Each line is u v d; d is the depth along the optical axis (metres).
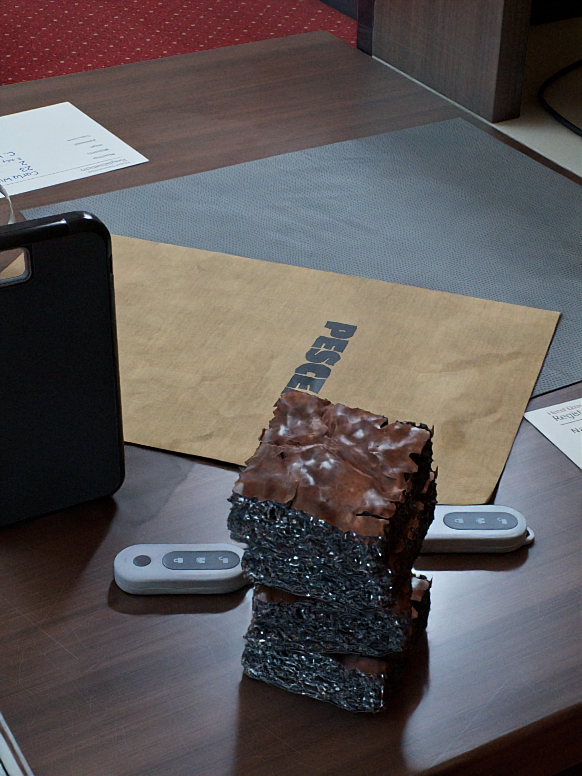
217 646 0.658
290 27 3.726
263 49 1.347
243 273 0.961
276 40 1.369
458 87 1.227
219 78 1.281
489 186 1.089
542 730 0.621
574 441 0.801
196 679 0.640
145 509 0.745
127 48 3.574
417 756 0.603
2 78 3.385
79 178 1.094
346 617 0.605
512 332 0.900
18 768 0.599
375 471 0.583
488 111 1.197
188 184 1.085
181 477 0.769
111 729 0.613
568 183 1.096
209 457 0.780
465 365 0.866
